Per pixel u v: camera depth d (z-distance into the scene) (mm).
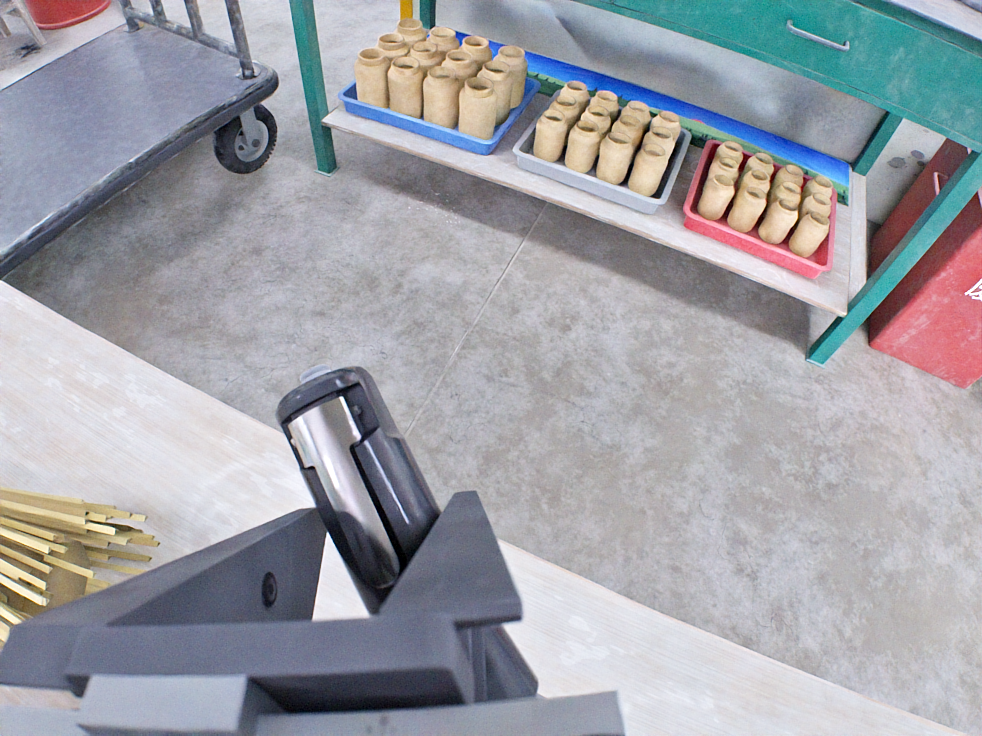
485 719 62
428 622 67
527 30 1699
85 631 70
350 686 66
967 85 750
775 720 231
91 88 1291
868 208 1641
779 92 1511
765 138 1537
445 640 66
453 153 1379
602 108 1334
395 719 63
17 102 1256
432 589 81
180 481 273
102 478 270
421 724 62
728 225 1306
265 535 133
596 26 1599
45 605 190
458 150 1387
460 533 114
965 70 736
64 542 218
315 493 157
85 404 292
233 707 61
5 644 74
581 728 60
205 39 1315
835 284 1234
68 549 222
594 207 1305
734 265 1237
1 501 222
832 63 832
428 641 65
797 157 1501
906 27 737
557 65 1657
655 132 1318
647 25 1534
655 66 1618
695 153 1461
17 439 277
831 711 233
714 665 244
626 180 1365
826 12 779
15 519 226
